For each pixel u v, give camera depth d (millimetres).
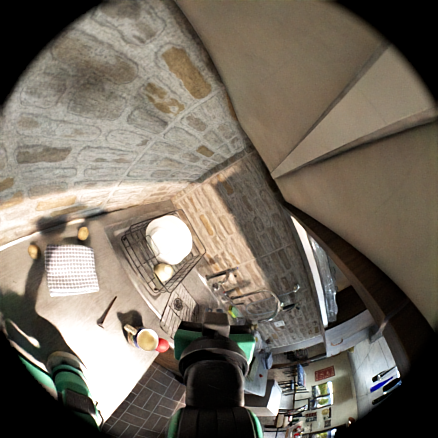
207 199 868
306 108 62
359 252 77
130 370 200
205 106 260
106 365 153
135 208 627
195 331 106
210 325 99
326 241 125
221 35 52
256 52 50
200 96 220
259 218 802
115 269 404
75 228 313
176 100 201
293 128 101
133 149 274
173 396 539
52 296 142
